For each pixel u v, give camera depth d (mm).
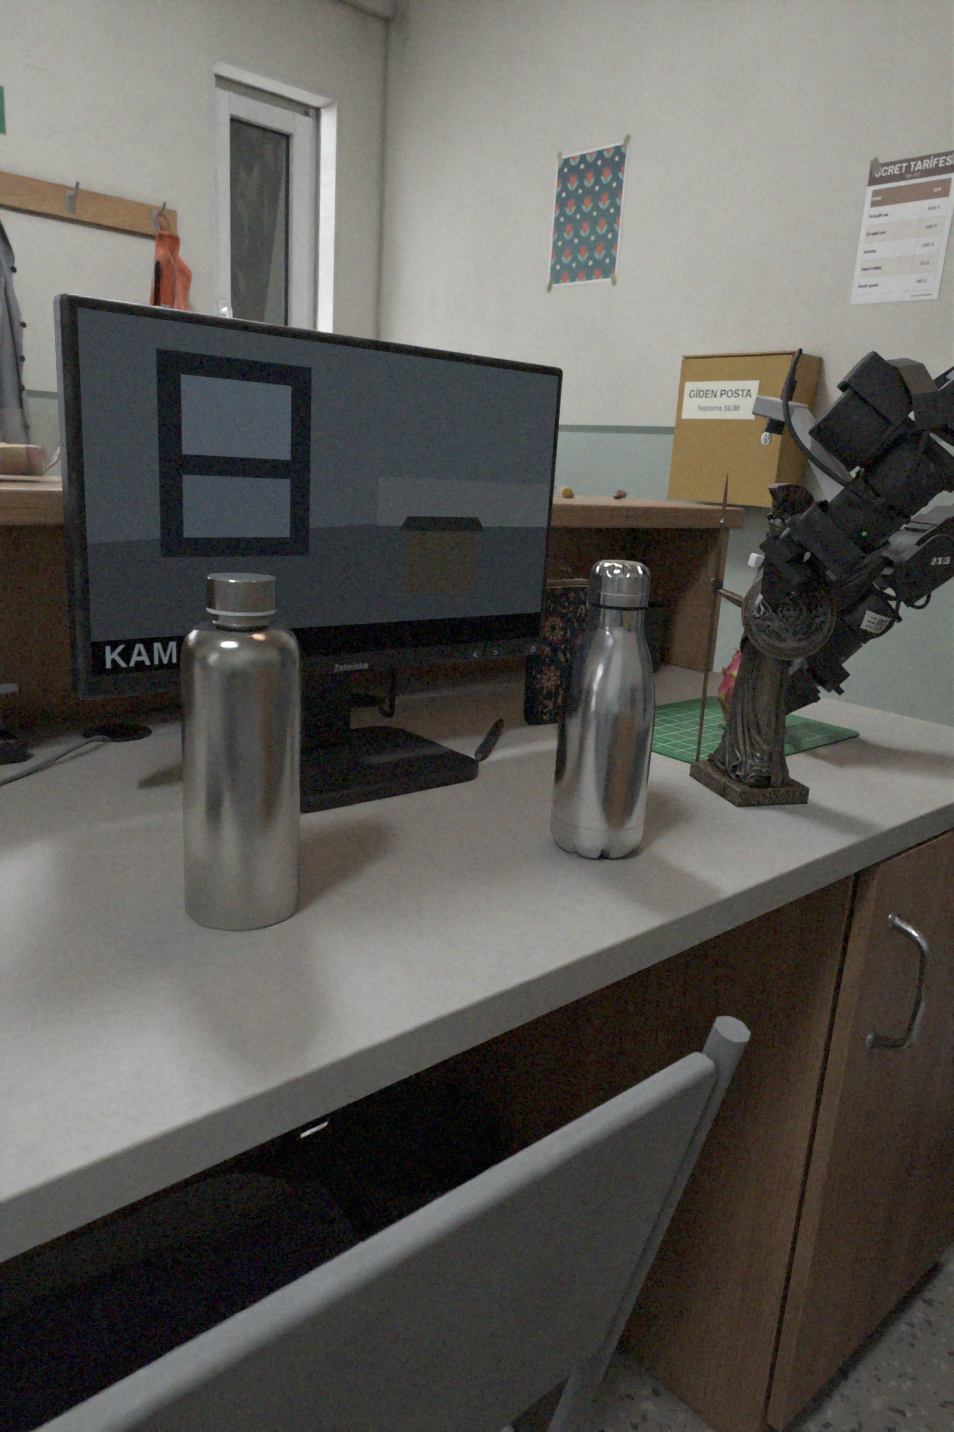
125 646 766
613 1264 432
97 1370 622
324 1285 281
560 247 2939
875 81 2199
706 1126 424
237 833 595
